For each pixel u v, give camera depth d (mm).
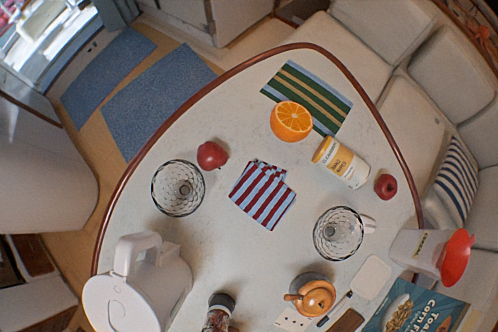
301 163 520
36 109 863
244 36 1411
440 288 629
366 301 455
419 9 525
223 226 490
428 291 320
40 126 835
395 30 694
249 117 538
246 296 460
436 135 841
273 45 1395
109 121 1260
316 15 961
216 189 505
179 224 489
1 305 312
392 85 907
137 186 502
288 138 464
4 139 439
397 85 892
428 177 812
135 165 502
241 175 503
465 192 671
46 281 824
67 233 1126
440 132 849
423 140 837
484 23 535
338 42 914
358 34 895
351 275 470
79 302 1027
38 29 1424
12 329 275
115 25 1265
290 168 517
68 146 1060
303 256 480
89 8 1556
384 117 851
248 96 549
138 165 512
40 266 857
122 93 1300
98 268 457
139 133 1247
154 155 517
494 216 524
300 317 448
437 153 842
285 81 557
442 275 283
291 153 524
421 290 344
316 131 530
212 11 940
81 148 1241
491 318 256
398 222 495
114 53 1370
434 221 791
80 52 1227
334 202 504
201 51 1377
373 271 470
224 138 527
